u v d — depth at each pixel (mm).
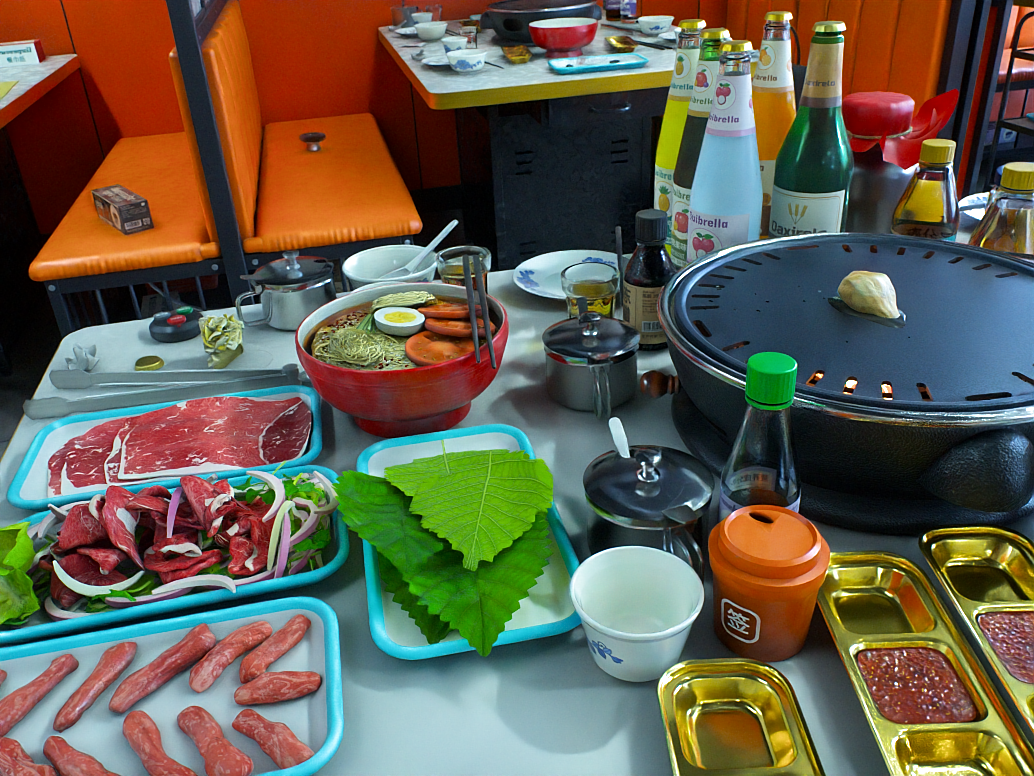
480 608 559
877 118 977
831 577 580
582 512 675
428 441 747
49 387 909
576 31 2438
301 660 553
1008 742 457
